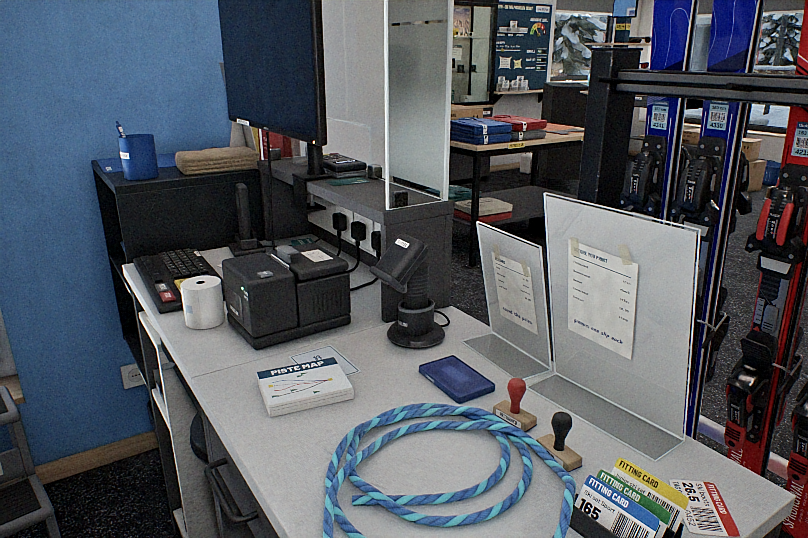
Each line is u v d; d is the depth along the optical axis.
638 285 0.726
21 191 1.629
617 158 1.387
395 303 1.105
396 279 0.954
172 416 1.355
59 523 1.729
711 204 1.205
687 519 0.639
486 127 3.528
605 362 0.828
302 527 0.631
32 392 1.798
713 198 1.217
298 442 0.769
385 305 1.096
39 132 1.611
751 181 5.844
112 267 1.782
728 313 3.138
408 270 0.961
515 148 3.713
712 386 2.451
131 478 1.917
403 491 0.683
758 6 1.078
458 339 1.046
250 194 1.537
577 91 5.433
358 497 0.658
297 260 1.056
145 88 1.726
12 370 1.903
